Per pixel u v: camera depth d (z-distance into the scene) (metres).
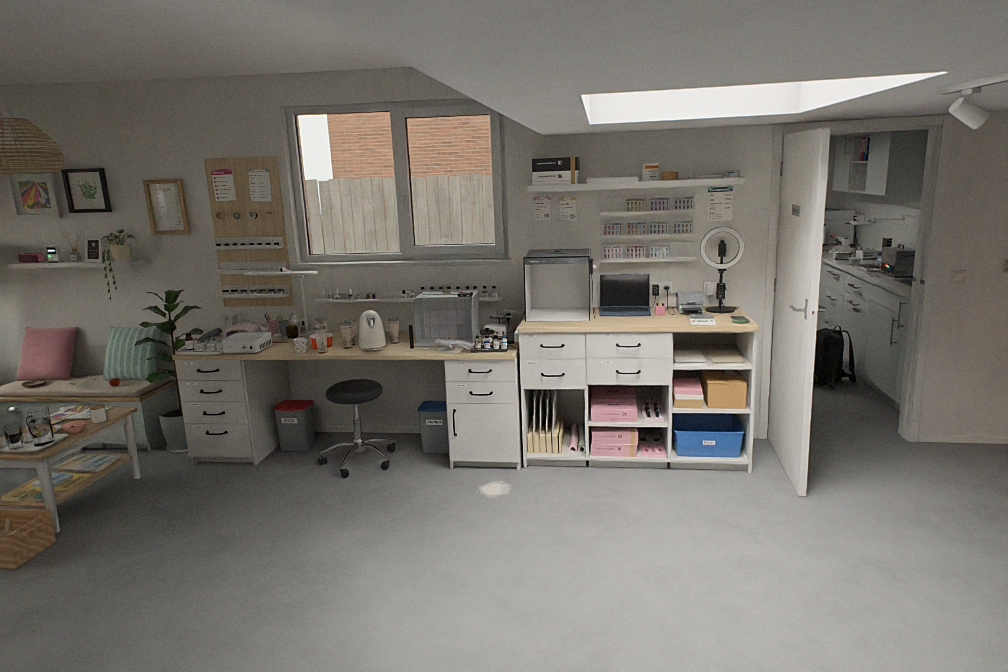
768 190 4.378
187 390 4.530
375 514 3.883
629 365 4.143
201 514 3.974
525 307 4.297
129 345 5.050
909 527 3.565
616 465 4.364
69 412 4.350
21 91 4.871
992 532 3.503
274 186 4.778
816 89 3.052
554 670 2.639
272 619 3.010
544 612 2.977
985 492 3.908
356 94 4.575
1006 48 1.522
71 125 4.880
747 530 3.576
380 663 2.713
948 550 3.355
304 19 3.050
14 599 3.257
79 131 4.883
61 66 4.145
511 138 4.509
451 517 3.814
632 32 1.109
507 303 4.765
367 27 0.996
